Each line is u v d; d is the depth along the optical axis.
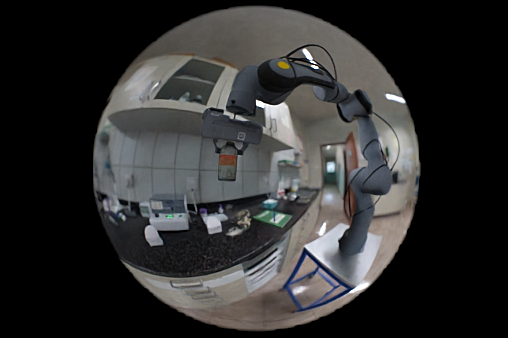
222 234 0.318
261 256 0.321
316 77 0.097
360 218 0.127
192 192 0.490
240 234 0.336
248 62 0.665
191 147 0.534
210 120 0.190
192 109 0.285
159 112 0.186
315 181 2.333
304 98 1.393
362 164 1.167
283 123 0.821
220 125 0.213
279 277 0.400
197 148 0.567
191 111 0.285
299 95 1.340
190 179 0.499
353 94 0.101
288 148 0.965
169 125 0.324
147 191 0.268
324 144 2.114
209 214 0.506
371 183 0.109
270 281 0.358
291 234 0.462
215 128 0.208
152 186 0.306
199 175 0.574
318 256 0.174
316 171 2.327
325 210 1.915
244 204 0.786
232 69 0.409
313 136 2.383
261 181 0.999
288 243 0.461
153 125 0.243
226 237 0.300
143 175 0.254
